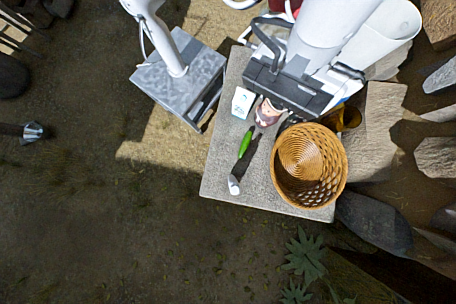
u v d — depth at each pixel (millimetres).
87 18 1102
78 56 1053
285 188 356
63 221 882
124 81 1022
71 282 832
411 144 273
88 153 945
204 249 857
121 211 890
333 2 93
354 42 246
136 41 1071
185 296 820
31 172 886
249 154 381
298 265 820
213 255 852
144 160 937
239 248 857
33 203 898
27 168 931
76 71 1035
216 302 815
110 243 863
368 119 335
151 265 845
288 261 846
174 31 622
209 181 370
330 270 806
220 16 1103
